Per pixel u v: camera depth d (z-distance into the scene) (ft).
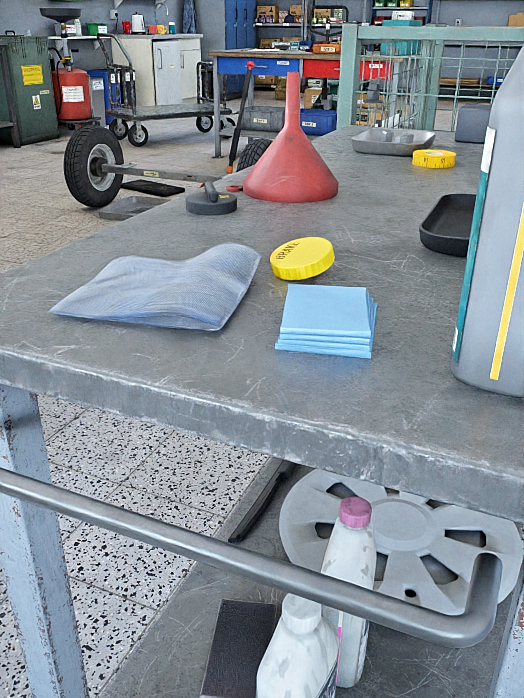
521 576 1.227
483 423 1.129
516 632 1.213
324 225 2.226
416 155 3.166
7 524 1.767
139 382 1.255
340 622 2.432
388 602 0.997
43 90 20.201
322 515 3.400
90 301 1.550
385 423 1.126
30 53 19.434
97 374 1.289
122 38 25.134
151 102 25.769
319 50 16.265
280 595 3.025
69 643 2.056
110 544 4.763
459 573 3.049
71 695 2.127
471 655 2.746
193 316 1.443
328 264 1.731
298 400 1.193
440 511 3.445
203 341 1.410
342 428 1.113
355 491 3.582
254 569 1.067
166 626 2.865
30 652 2.017
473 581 1.046
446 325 1.495
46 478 1.788
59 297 1.627
